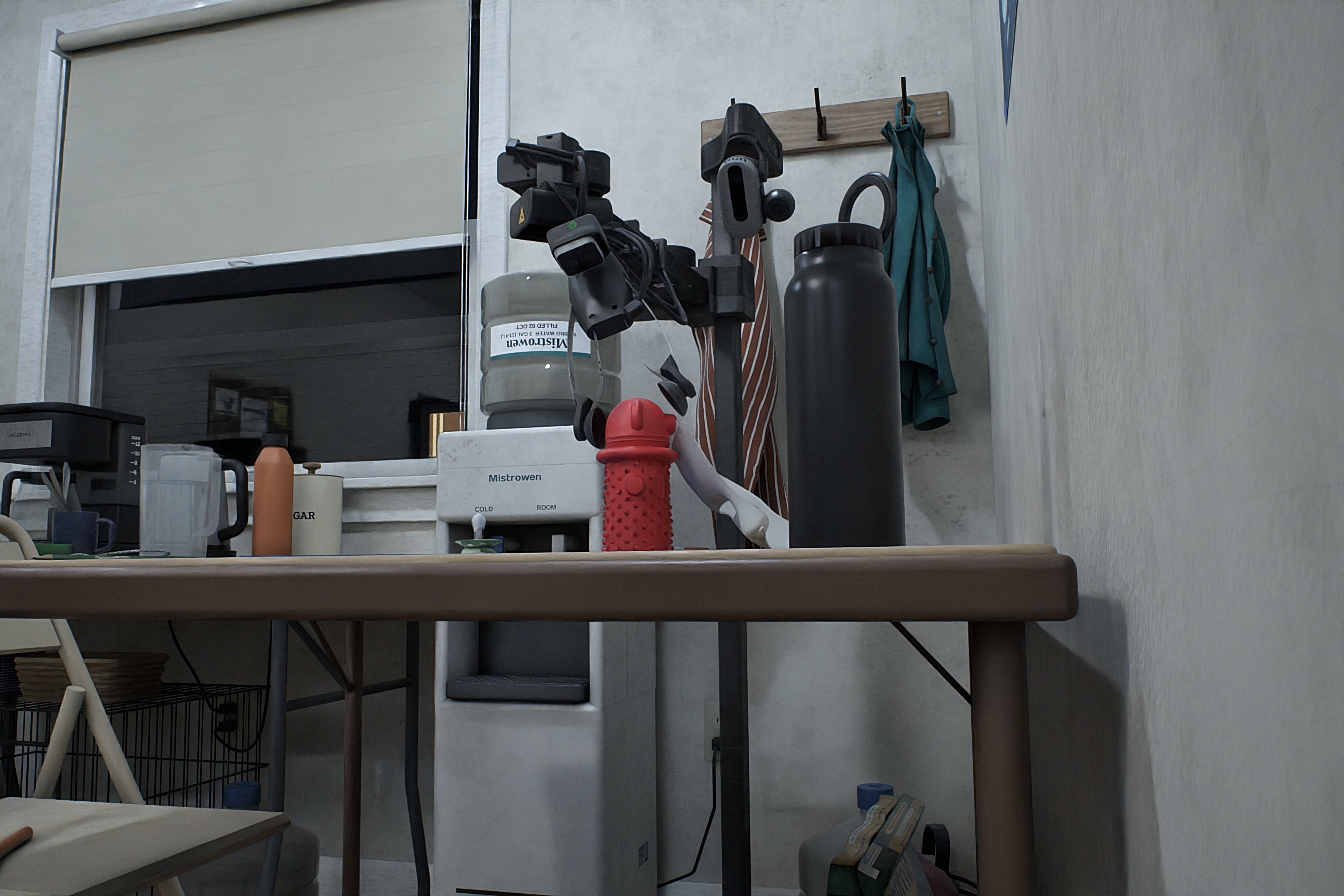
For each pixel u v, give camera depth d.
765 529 0.950
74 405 2.170
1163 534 0.323
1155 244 0.315
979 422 1.984
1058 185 0.585
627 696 1.865
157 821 1.096
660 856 2.055
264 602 0.489
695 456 0.973
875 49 2.114
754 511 0.953
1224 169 0.232
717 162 1.689
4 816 1.115
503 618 0.459
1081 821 0.600
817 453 0.668
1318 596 0.182
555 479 1.791
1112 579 0.439
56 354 2.620
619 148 2.238
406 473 2.384
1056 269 0.619
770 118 2.138
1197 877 0.289
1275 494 0.205
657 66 2.236
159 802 2.238
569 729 1.737
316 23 2.472
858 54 2.122
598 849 1.706
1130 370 0.371
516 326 1.875
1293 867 0.201
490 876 1.746
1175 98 0.278
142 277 2.509
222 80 2.525
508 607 0.457
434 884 1.774
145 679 1.955
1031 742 1.073
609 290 1.070
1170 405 0.304
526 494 1.802
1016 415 1.114
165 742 2.379
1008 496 1.385
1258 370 0.213
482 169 2.308
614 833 1.763
